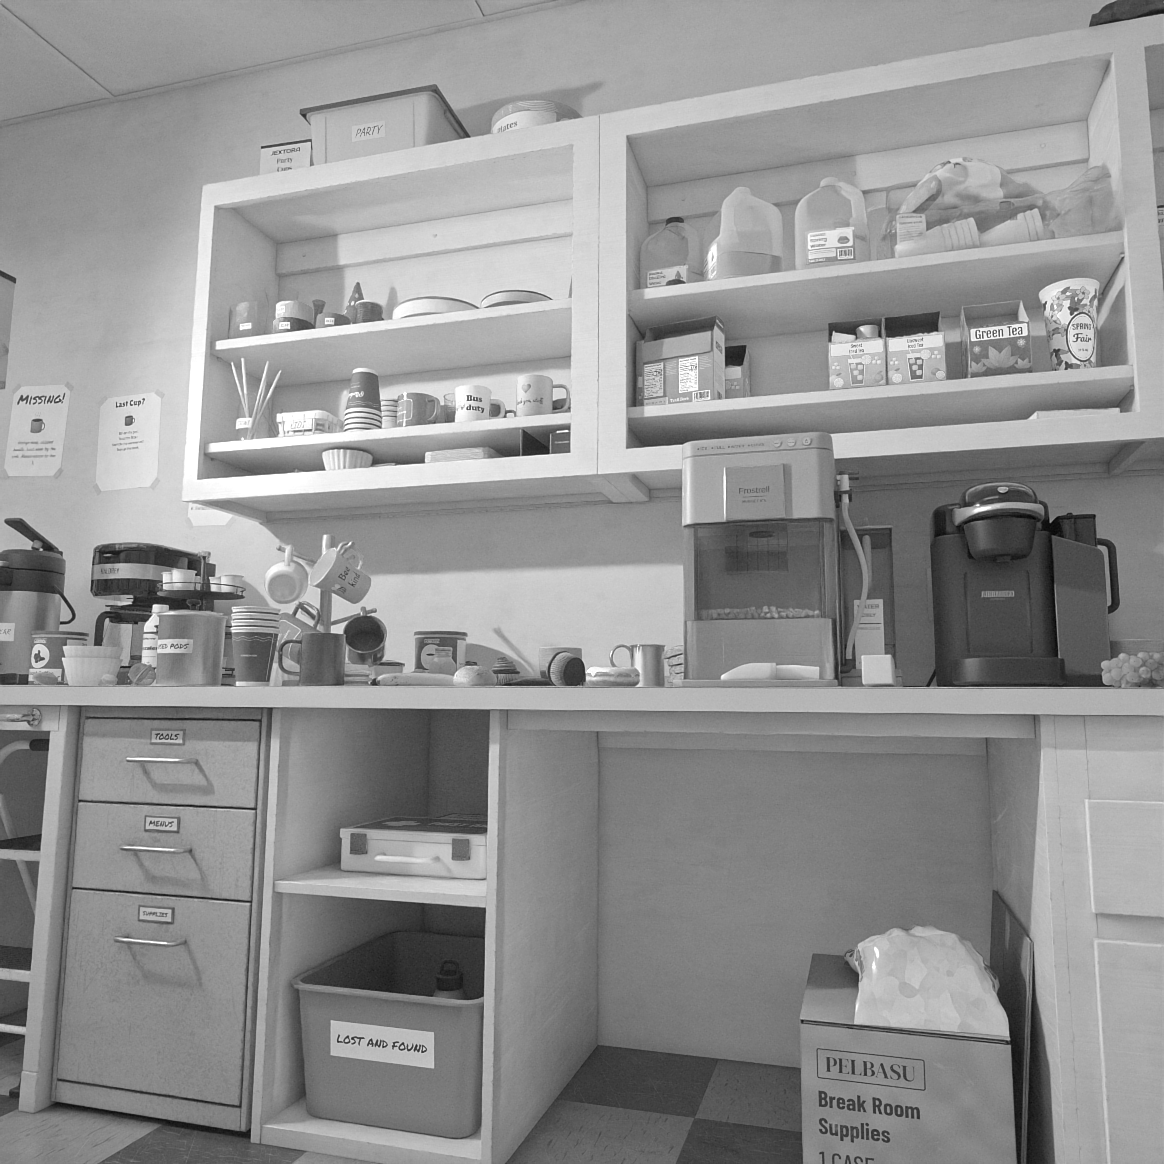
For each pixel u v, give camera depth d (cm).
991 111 199.6
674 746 210.7
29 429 280.2
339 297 253.7
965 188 183.1
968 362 181.3
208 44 262.3
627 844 212.9
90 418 274.1
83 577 267.3
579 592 224.0
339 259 253.1
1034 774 139.8
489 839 156.2
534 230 237.2
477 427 205.6
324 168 223.9
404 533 239.5
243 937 167.3
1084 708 129.8
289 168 245.3
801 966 198.9
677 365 196.3
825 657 154.3
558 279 235.6
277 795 168.9
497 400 214.5
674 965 206.4
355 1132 159.0
